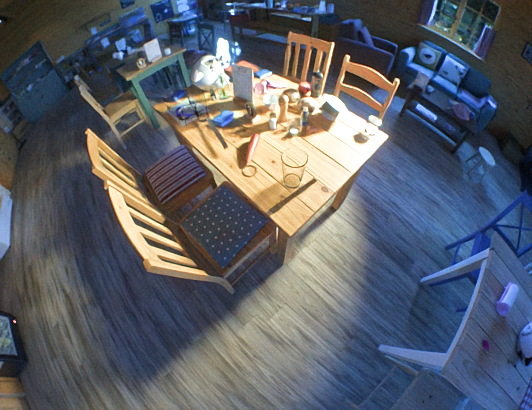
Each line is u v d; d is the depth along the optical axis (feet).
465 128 4.956
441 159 5.955
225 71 4.015
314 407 3.010
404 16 6.812
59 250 4.714
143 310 4.039
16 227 5.171
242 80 3.039
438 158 5.974
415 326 3.639
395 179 5.544
